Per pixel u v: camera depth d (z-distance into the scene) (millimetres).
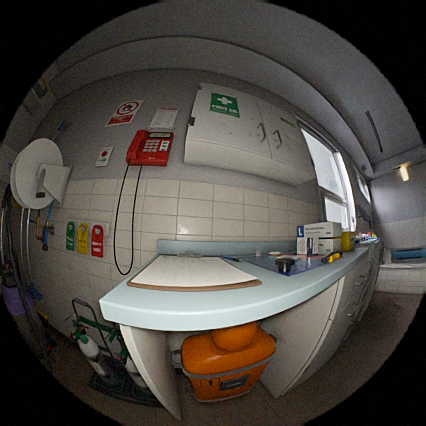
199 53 499
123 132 504
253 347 291
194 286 179
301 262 323
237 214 594
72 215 390
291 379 165
